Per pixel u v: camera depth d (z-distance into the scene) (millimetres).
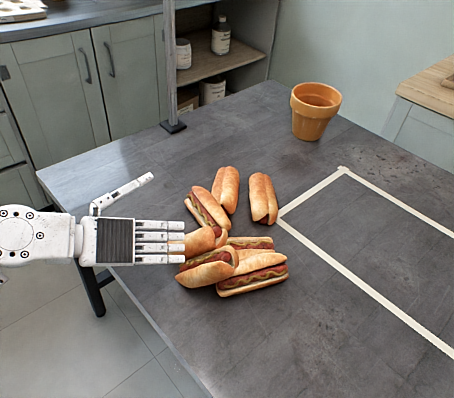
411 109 1106
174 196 880
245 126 1115
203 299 689
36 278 1525
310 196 910
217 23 1989
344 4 1681
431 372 622
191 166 965
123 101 1612
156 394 1239
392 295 721
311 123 1018
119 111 1625
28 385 1240
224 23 1985
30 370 1272
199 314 667
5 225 479
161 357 1326
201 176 939
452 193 949
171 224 635
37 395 1221
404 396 592
